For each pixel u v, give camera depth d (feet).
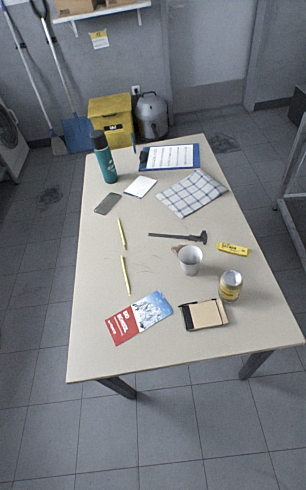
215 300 2.577
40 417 4.280
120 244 3.268
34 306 5.634
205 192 3.618
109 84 8.619
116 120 8.259
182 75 9.304
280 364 4.325
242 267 2.834
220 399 4.121
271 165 7.650
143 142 9.402
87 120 9.006
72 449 3.955
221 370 4.381
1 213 7.834
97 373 2.332
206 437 3.842
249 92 9.445
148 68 8.357
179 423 3.991
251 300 2.583
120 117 8.192
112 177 3.986
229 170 7.752
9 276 6.251
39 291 5.865
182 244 3.142
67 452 3.939
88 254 3.231
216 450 3.734
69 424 4.166
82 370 2.365
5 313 5.615
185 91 9.740
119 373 2.311
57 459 3.901
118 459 3.810
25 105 8.890
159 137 8.924
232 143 8.636
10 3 6.863
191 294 2.707
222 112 10.073
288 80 9.050
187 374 4.408
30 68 8.055
